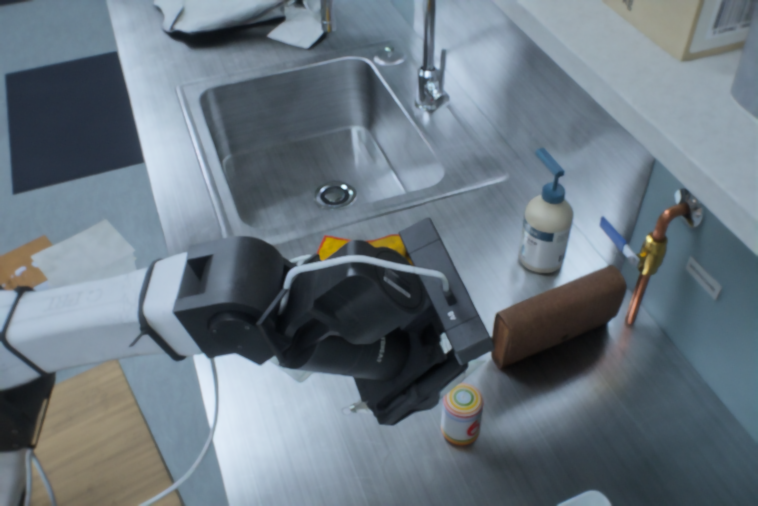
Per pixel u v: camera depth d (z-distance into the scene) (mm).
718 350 951
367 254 526
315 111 1649
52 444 998
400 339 616
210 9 1720
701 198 537
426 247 604
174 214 1254
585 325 1009
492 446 932
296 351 559
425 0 1298
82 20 3654
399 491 892
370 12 1737
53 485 956
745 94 563
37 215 2642
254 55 1613
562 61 665
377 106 1598
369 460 922
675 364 1013
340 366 578
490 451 927
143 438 1001
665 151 561
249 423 963
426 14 1315
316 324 549
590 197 1144
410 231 616
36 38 3539
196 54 1621
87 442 999
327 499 887
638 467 907
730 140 550
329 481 903
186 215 1251
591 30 668
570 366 1015
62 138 2950
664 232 931
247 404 984
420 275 593
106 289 553
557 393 985
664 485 890
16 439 614
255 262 537
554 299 965
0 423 596
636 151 999
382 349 599
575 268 1144
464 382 1001
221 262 536
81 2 3790
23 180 2769
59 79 3260
